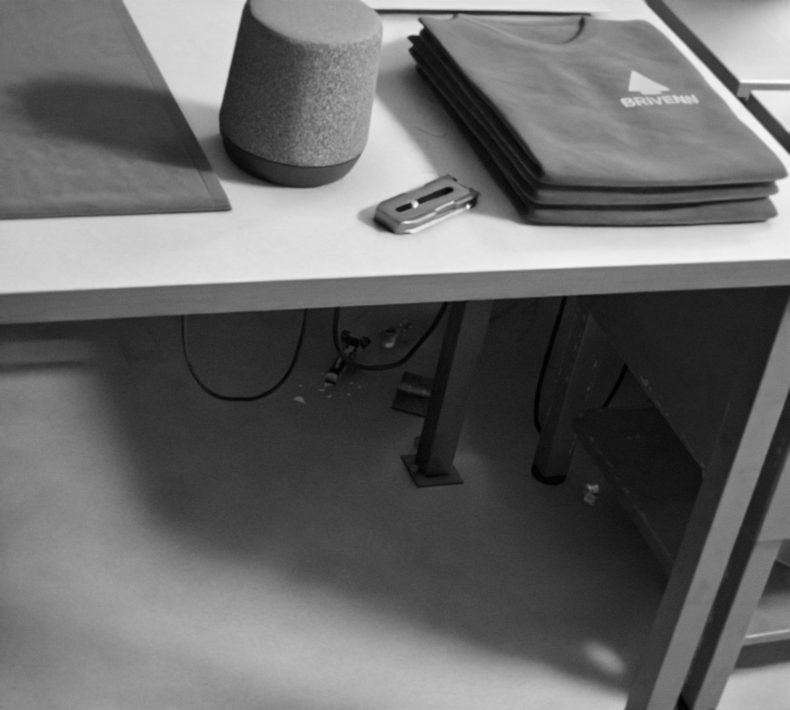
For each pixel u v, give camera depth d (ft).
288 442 9.572
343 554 8.983
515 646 8.690
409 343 10.435
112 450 9.276
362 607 8.718
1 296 5.478
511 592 8.979
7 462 9.061
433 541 9.172
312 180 6.180
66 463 9.136
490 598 8.920
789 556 8.837
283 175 6.149
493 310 10.836
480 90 6.556
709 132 6.653
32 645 8.142
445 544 9.170
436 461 9.480
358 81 6.052
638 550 9.386
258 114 6.063
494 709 8.345
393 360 10.284
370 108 6.197
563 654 8.702
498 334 10.655
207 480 9.229
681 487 9.197
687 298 8.293
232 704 8.089
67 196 5.903
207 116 6.477
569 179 6.210
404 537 9.157
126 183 6.022
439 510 9.363
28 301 5.518
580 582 9.121
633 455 9.333
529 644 8.716
